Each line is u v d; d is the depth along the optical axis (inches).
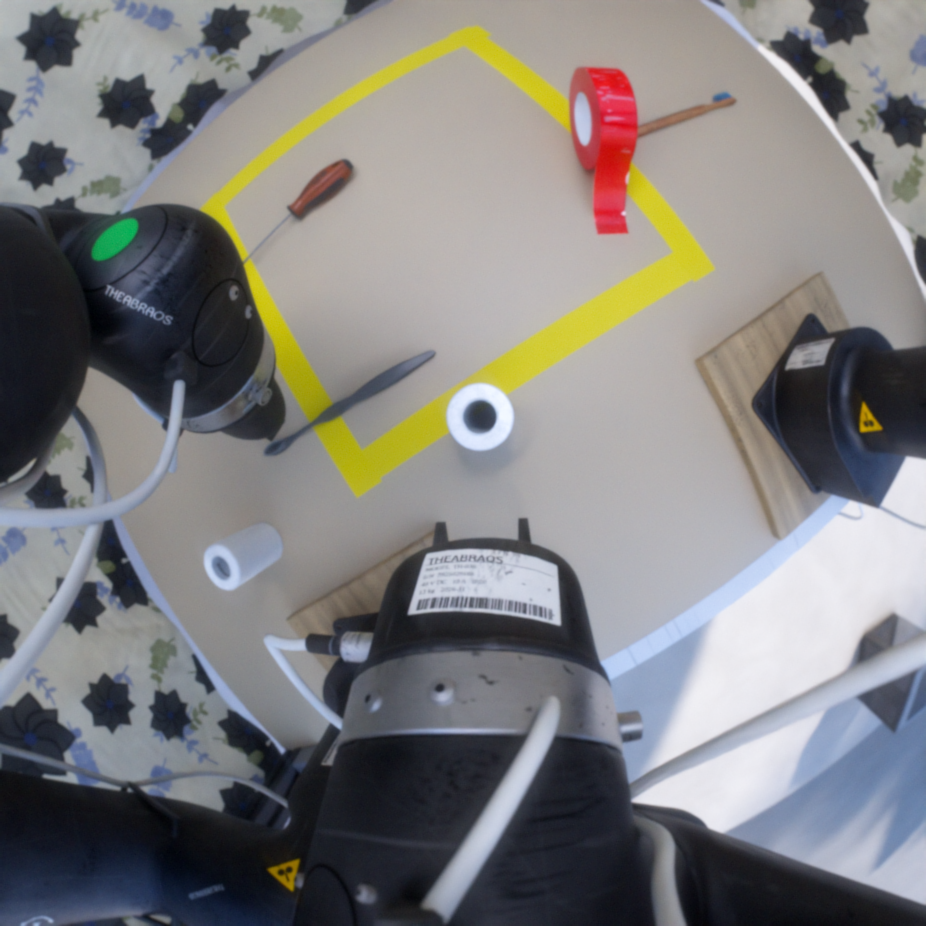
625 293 11.40
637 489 12.19
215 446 13.73
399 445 12.86
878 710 35.47
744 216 10.33
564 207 11.21
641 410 11.85
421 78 10.84
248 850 3.98
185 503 14.29
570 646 3.63
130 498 3.01
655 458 11.99
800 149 9.23
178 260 3.71
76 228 3.39
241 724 15.28
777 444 10.74
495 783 2.00
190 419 6.15
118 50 5.45
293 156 11.83
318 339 12.70
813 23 5.18
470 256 11.80
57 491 12.22
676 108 9.90
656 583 12.52
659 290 11.24
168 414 5.82
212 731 13.74
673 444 11.86
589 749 2.37
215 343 4.98
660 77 9.68
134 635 13.00
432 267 11.98
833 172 9.09
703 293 11.05
